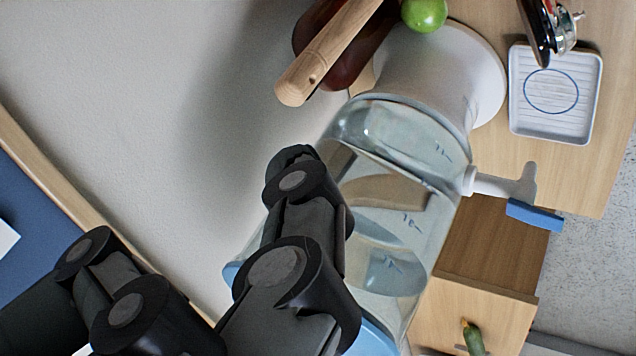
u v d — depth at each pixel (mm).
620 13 376
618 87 442
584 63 442
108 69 352
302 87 269
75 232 344
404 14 469
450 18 501
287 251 74
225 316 68
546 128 546
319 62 280
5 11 260
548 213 383
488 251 974
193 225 486
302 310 67
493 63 499
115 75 359
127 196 400
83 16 317
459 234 1028
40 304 66
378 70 590
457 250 1001
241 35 484
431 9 450
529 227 979
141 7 363
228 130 502
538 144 579
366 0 319
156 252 445
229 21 462
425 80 478
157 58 394
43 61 297
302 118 627
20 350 64
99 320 51
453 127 436
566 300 2199
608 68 432
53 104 314
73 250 72
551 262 2013
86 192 359
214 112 477
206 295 528
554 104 510
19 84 285
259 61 521
